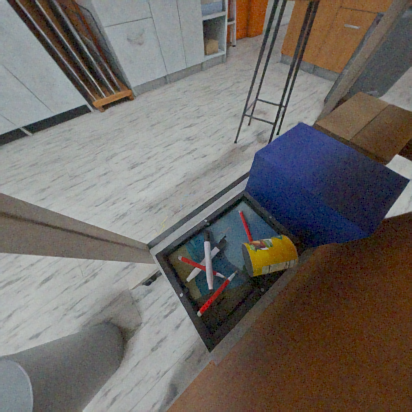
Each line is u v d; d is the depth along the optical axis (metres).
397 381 0.120
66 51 1.173
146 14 1.029
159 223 0.742
